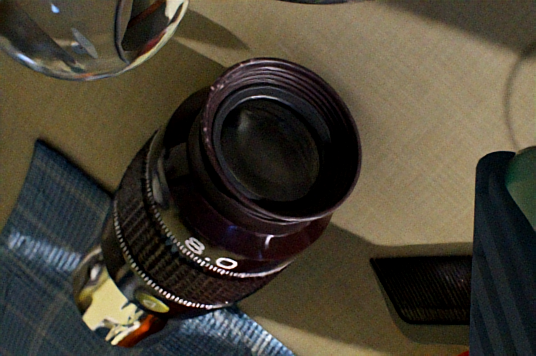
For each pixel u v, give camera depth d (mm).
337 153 353
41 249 483
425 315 391
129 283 380
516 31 315
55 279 491
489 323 119
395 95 348
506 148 339
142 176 360
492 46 322
